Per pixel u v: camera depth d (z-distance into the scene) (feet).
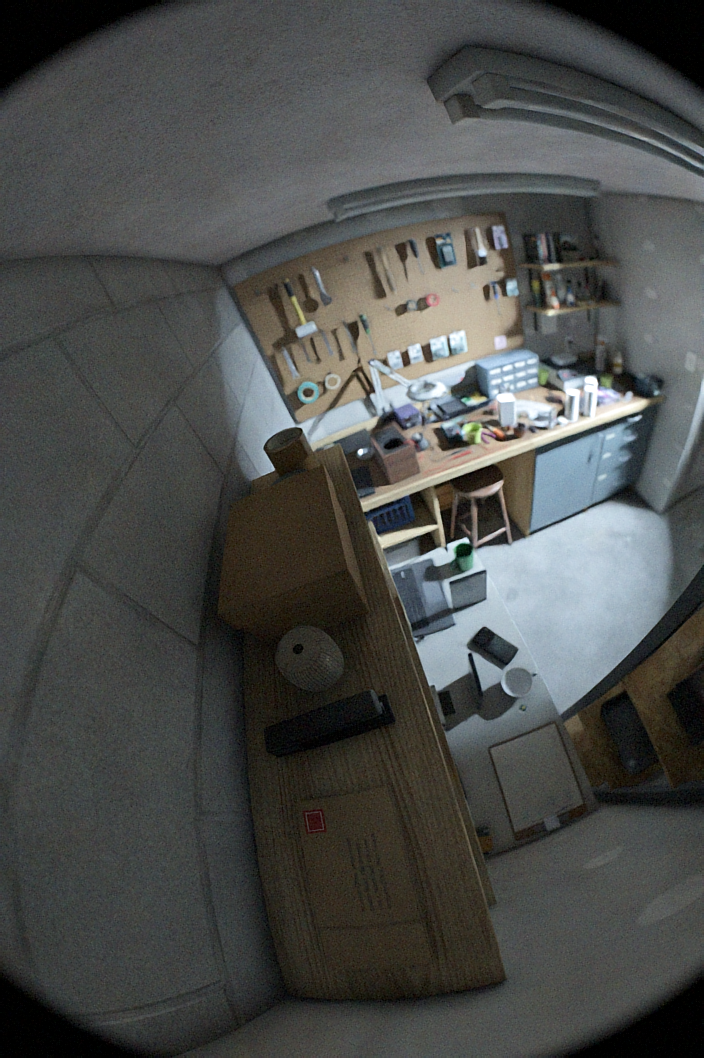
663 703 1.365
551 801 2.096
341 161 1.323
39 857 0.253
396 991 0.360
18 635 0.518
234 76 0.254
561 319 5.468
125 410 1.249
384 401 6.390
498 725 2.814
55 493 0.772
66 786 0.446
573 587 5.914
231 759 1.104
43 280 0.718
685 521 5.568
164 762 0.792
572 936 0.401
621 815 1.391
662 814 0.962
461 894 0.618
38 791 0.368
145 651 0.954
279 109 0.521
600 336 5.393
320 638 1.230
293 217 2.775
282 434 2.389
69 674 0.628
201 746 0.990
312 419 6.383
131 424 1.276
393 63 0.301
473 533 6.541
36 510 0.684
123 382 1.269
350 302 4.856
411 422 6.127
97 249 1.026
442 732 1.810
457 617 3.788
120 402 1.221
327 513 1.469
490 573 6.868
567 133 0.758
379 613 1.477
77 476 0.885
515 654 3.194
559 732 2.514
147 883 0.446
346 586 1.296
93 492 0.949
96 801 0.497
